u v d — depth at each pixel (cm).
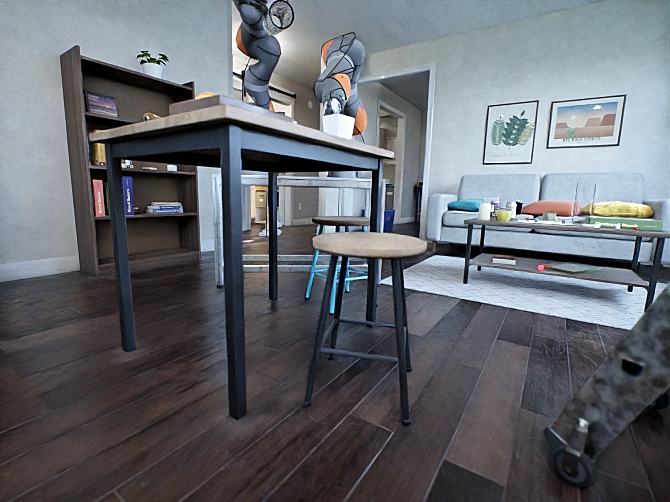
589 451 66.6
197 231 276.7
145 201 264.1
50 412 83.9
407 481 66.7
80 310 155.7
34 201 208.0
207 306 166.3
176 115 76.5
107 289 189.6
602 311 170.4
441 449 75.5
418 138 718.5
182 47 276.3
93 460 69.5
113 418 82.7
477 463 71.6
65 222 223.1
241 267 78.9
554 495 63.7
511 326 149.5
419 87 561.8
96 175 233.4
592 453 66.1
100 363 108.9
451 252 345.5
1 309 153.6
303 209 605.8
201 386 97.9
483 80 362.5
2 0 184.1
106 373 103.1
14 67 192.3
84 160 204.7
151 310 158.6
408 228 587.1
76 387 95.1
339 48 161.0
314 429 81.2
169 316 151.7
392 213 545.7
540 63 331.1
